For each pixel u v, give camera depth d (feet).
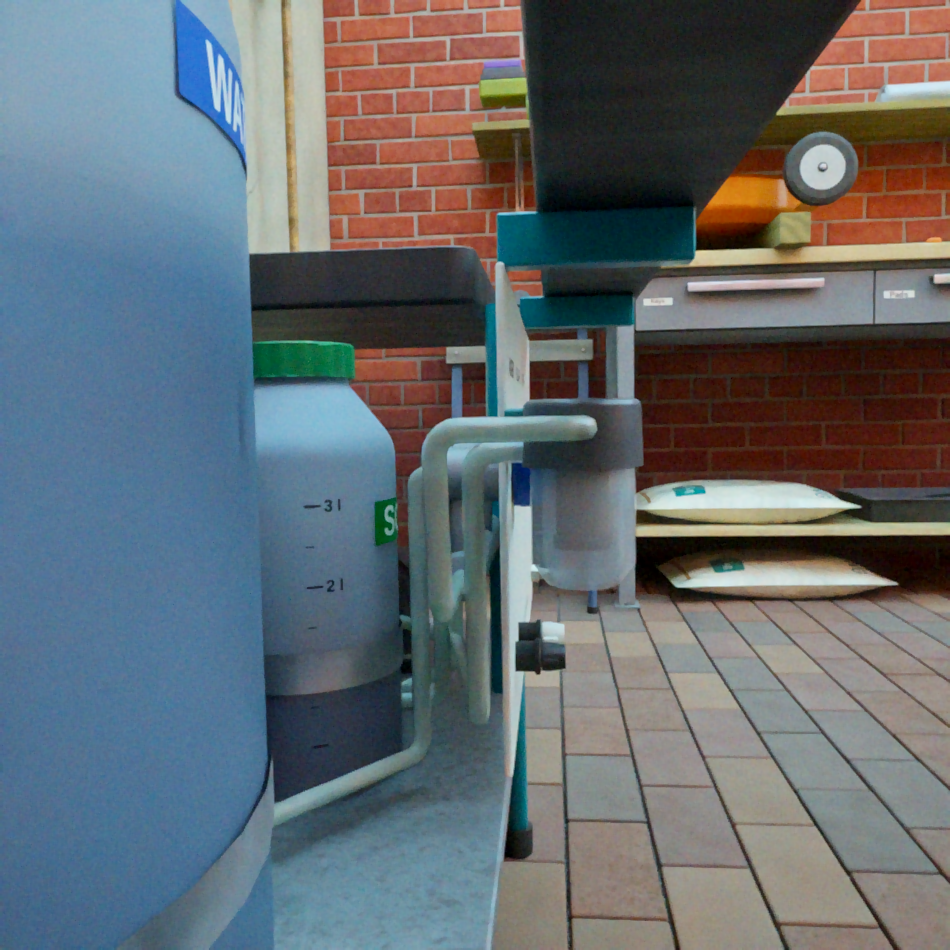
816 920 2.704
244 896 0.960
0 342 0.656
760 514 7.080
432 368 8.760
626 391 6.942
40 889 0.694
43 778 0.694
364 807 1.691
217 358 0.918
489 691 2.382
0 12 0.651
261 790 1.065
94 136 0.729
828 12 0.794
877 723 4.376
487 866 1.462
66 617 0.709
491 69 7.923
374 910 1.338
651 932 2.662
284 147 7.299
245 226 1.087
